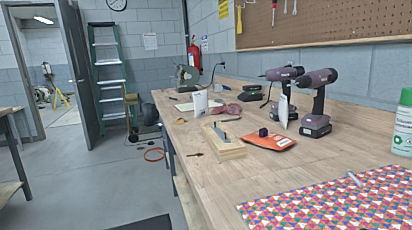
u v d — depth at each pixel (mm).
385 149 713
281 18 1278
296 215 457
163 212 1869
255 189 558
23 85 3615
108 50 3852
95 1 3639
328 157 689
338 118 994
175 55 4192
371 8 796
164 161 2775
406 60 739
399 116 648
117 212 1911
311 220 441
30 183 2488
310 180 578
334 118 1015
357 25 855
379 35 784
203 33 2807
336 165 640
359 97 920
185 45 3893
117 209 1949
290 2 1188
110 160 2913
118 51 3756
